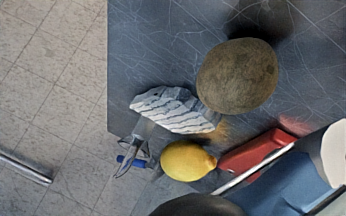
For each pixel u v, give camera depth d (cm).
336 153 11.0
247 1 19.8
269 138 32.1
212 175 59.2
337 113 26.0
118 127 58.0
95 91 125.2
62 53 127.1
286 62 23.2
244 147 38.3
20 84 121.7
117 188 117.3
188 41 26.1
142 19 26.2
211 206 9.3
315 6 18.1
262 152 35.4
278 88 26.5
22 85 121.7
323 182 10.7
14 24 127.3
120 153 120.6
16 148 115.8
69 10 132.1
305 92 25.4
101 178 117.4
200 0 21.5
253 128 34.9
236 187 59.4
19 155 115.3
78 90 124.3
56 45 127.6
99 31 131.7
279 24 20.4
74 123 120.9
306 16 18.9
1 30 125.9
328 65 21.7
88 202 114.7
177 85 33.7
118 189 117.3
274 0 18.9
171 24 25.1
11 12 128.3
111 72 38.1
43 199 112.8
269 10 19.7
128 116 50.0
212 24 23.1
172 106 35.1
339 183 10.6
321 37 19.8
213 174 58.3
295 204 10.2
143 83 36.9
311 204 10.2
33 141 117.2
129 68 35.1
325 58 21.2
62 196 114.0
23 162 114.9
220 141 42.5
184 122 37.8
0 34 125.4
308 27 19.6
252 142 36.3
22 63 123.8
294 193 10.4
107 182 117.3
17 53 124.5
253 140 36.3
